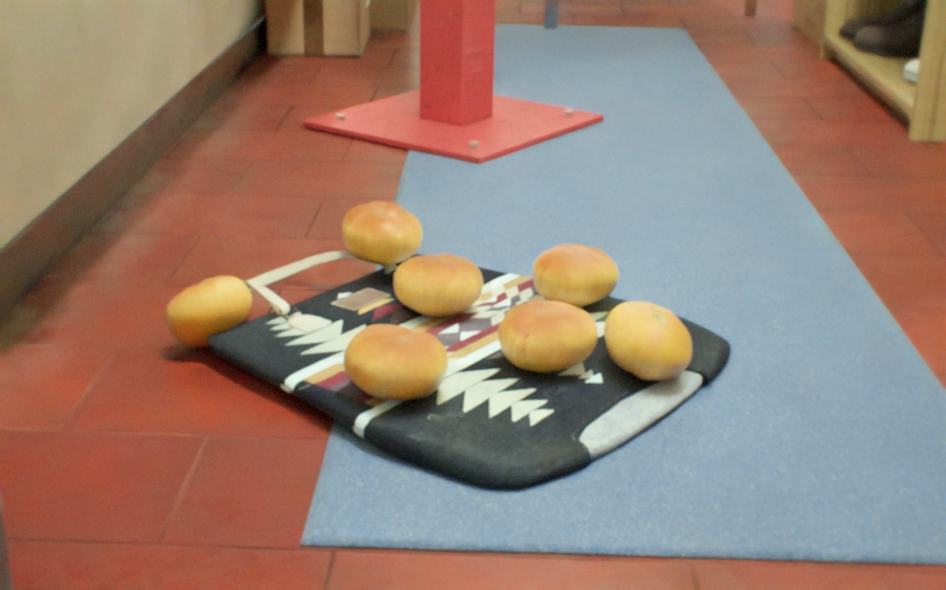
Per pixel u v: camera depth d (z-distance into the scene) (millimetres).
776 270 1753
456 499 1177
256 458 1246
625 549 1105
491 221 1927
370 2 3355
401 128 2385
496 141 2311
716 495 1192
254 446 1268
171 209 1960
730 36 3418
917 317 1611
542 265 1521
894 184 2156
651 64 3041
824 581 1070
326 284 1680
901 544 1120
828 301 1650
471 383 1337
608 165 2224
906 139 2437
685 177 2164
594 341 1346
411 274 1465
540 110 2537
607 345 1358
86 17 1844
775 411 1355
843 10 3115
